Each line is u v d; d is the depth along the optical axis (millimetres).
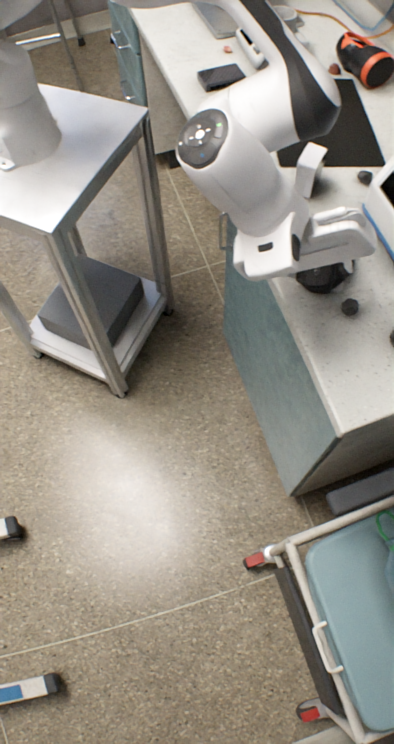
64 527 1564
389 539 960
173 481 1615
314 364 805
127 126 1040
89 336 1334
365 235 620
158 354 1800
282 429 1273
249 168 518
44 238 958
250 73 1119
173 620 1438
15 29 2550
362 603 958
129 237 2018
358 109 1051
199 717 1315
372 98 1075
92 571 1505
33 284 1945
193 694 1345
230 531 1544
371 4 1151
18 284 1949
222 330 1830
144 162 1175
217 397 1727
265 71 533
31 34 2609
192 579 1488
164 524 1560
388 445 1203
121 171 2175
